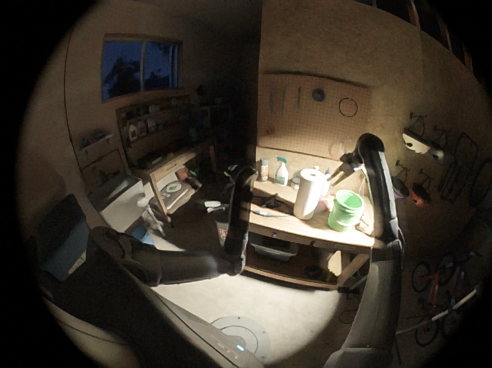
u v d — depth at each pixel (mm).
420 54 351
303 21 582
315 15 526
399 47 422
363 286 1136
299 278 1149
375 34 454
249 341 700
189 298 1053
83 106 623
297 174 1227
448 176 663
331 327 831
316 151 1056
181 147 1915
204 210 2117
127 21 491
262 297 1150
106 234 182
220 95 3029
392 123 757
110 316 54
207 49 2049
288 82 859
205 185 2661
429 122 595
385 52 505
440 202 801
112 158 1187
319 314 967
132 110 1146
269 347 702
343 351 101
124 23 479
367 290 220
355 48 586
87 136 746
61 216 378
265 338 776
